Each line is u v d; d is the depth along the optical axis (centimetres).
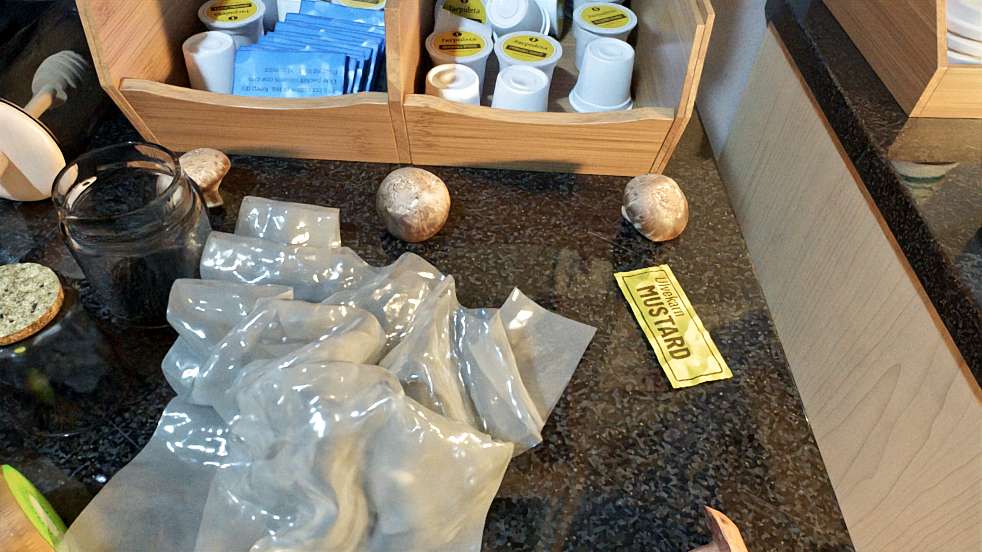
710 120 84.6
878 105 55.7
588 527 31.2
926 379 47.2
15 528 25.2
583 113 43.0
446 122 43.4
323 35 51.2
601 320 39.4
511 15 53.3
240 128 45.3
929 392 46.9
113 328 37.9
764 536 31.2
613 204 46.3
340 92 48.1
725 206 46.6
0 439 33.1
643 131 43.1
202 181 42.1
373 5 53.6
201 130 45.8
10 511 25.4
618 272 42.1
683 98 40.7
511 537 30.7
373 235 43.5
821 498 32.5
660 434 34.5
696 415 35.4
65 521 30.6
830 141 60.9
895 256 51.1
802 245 65.4
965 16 51.9
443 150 46.5
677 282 41.2
